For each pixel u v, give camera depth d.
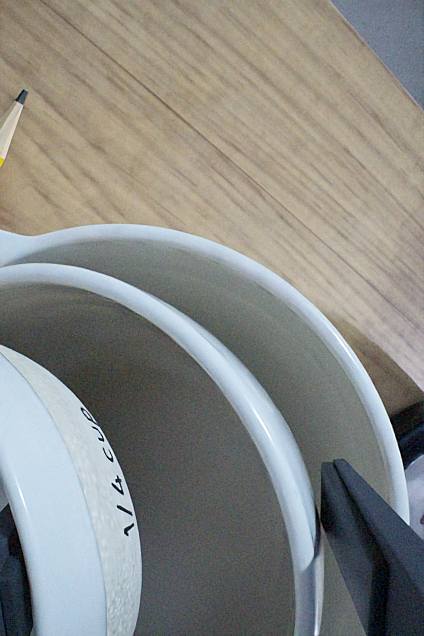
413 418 0.283
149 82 0.199
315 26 0.216
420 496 0.296
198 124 0.210
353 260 0.255
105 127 0.198
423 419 0.281
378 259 0.260
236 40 0.206
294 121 0.224
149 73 0.198
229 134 0.216
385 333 0.274
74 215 0.203
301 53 0.217
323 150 0.233
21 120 0.187
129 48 0.193
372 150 0.242
